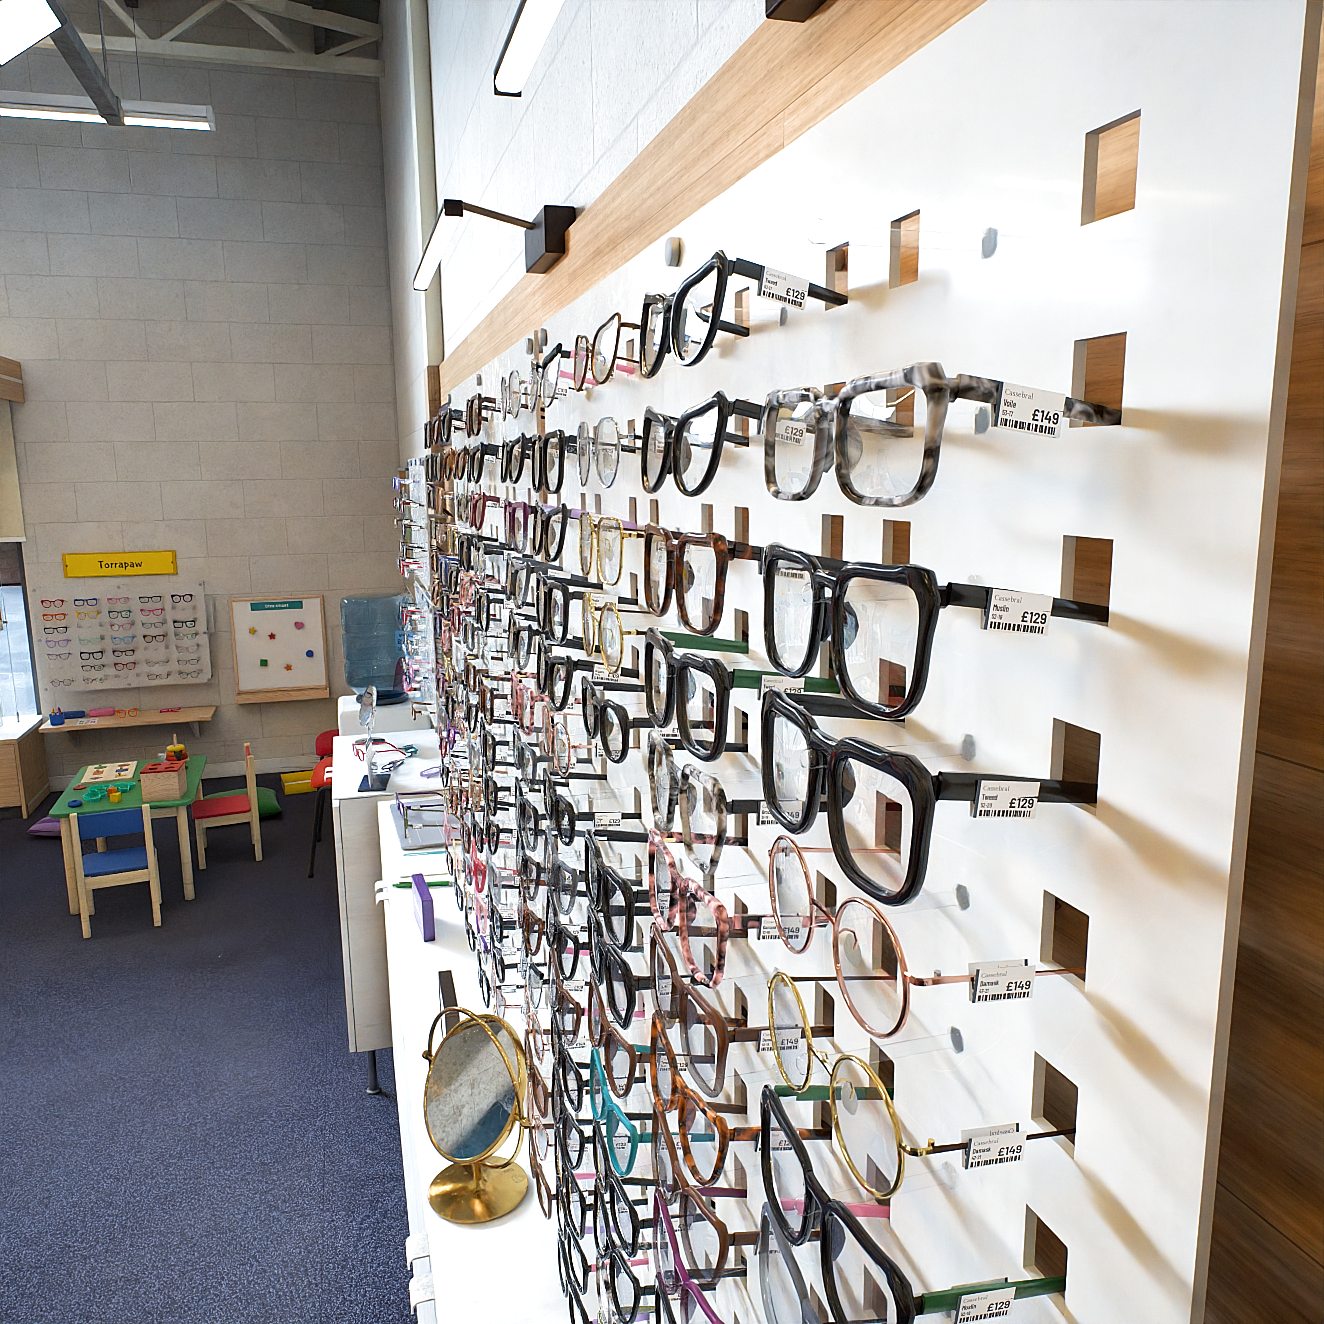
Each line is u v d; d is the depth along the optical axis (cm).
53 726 600.9
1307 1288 41.9
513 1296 118.3
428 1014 179.8
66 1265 252.7
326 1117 309.3
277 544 643.9
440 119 324.5
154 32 581.7
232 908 458.6
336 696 668.8
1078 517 34.0
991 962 35.5
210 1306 239.7
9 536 601.5
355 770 327.1
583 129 151.3
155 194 594.8
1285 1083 42.3
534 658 136.6
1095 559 51.1
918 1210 47.1
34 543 607.0
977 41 37.5
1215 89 27.8
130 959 411.6
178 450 619.9
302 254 620.9
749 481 61.0
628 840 84.0
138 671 622.8
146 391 610.1
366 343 638.9
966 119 38.5
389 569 664.9
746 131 89.3
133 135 587.0
